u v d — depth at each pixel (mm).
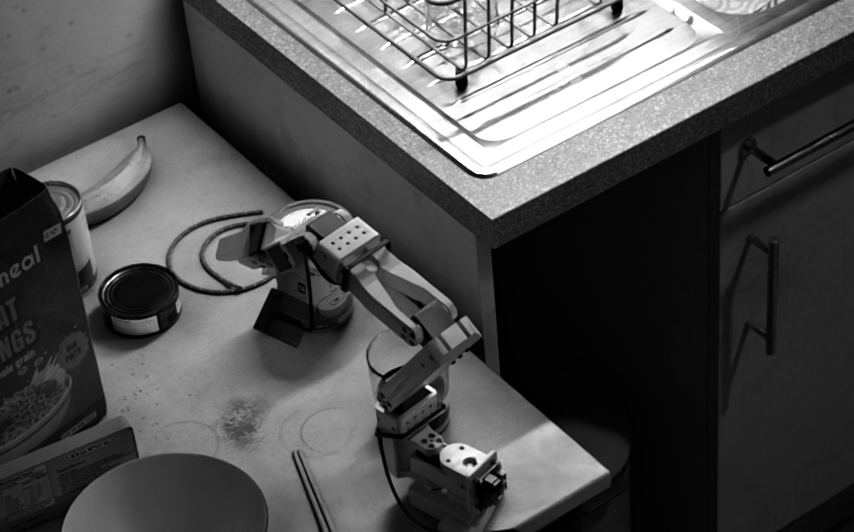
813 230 2682
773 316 2643
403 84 2469
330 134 2519
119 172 2609
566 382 2878
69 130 2718
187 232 2576
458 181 2339
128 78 2731
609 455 2790
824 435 2923
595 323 2909
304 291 2172
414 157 2374
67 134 2719
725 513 2877
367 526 2223
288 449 2310
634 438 2957
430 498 2215
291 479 2278
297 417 2344
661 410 2865
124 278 2482
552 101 2435
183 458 2194
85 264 2490
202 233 2577
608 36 2517
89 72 2692
